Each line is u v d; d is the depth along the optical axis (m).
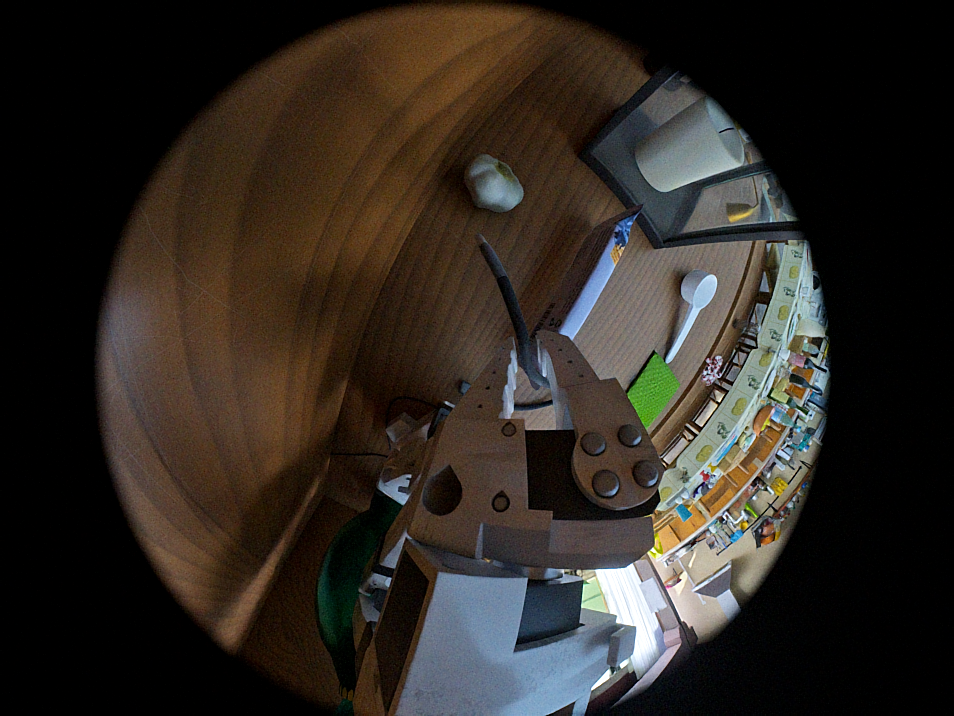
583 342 0.174
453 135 0.085
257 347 0.058
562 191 0.121
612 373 0.186
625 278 0.147
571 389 0.051
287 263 0.054
